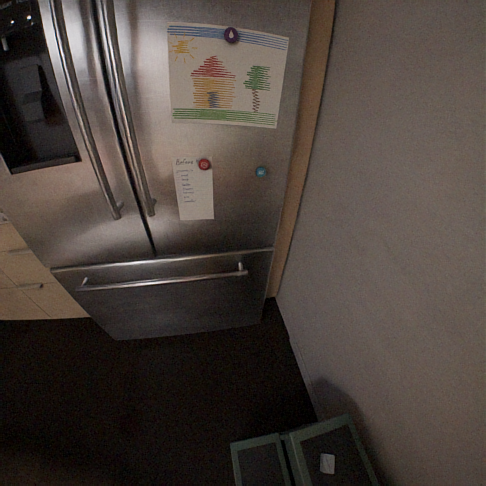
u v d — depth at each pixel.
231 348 1.045
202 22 0.269
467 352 0.228
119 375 0.875
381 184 0.402
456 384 0.238
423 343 0.315
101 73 0.288
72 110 0.314
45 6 0.181
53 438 0.582
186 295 0.788
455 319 0.255
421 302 0.324
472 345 0.222
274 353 1.025
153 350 1.007
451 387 0.246
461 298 0.246
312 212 0.740
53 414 0.662
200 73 0.329
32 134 0.372
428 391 0.291
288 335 1.115
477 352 0.212
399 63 0.281
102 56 0.278
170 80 0.327
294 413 0.780
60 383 0.785
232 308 0.921
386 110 0.346
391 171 0.369
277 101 0.390
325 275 0.689
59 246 0.516
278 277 1.091
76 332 1.036
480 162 0.198
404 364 0.357
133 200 0.481
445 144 0.245
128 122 0.319
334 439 0.404
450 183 0.251
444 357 0.268
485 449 0.161
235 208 0.560
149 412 0.755
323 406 0.723
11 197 0.384
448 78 0.207
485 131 0.181
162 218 0.534
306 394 0.848
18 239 0.613
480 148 0.194
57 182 0.399
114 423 0.693
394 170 0.361
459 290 0.250
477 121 0.188
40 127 0.369
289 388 0.874
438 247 0.286
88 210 0.468
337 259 0.609
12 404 0.637
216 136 0.421
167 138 0.402
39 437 0.567
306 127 0.582
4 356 0.817
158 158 0.426
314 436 0.416
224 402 0.819
